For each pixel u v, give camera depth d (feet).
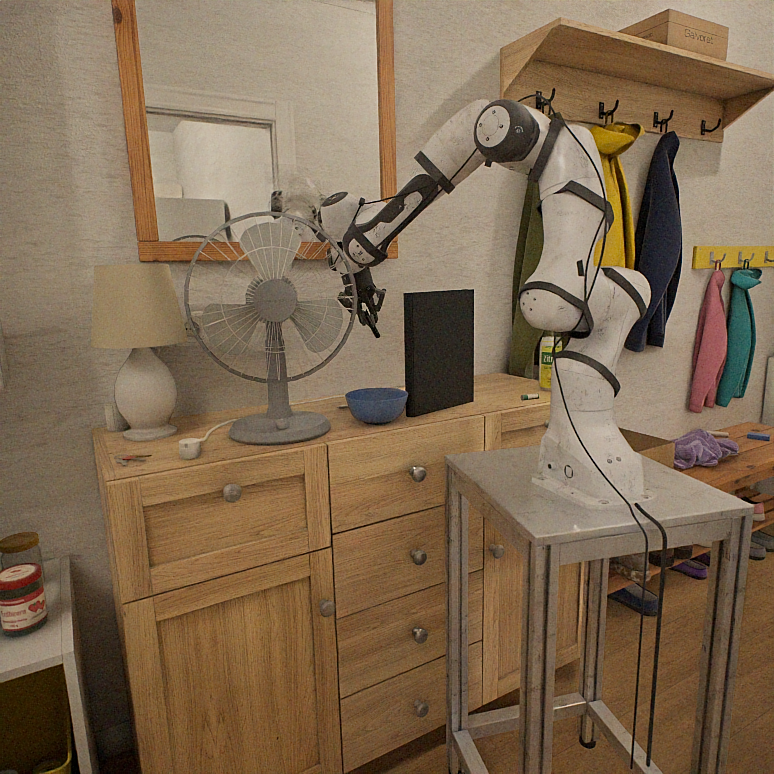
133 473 3.259
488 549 4.605
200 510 3.403
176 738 3.558
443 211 5.546
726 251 7.848
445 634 4.518
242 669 3.709
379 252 4.075
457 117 3.630
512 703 5.196
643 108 6.603
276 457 3.564
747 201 8.005
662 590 2.853
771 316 8.794
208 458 3.494
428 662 4.484
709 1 6.959
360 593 4.046
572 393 3.274
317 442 3.768
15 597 3.507
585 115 6.179
